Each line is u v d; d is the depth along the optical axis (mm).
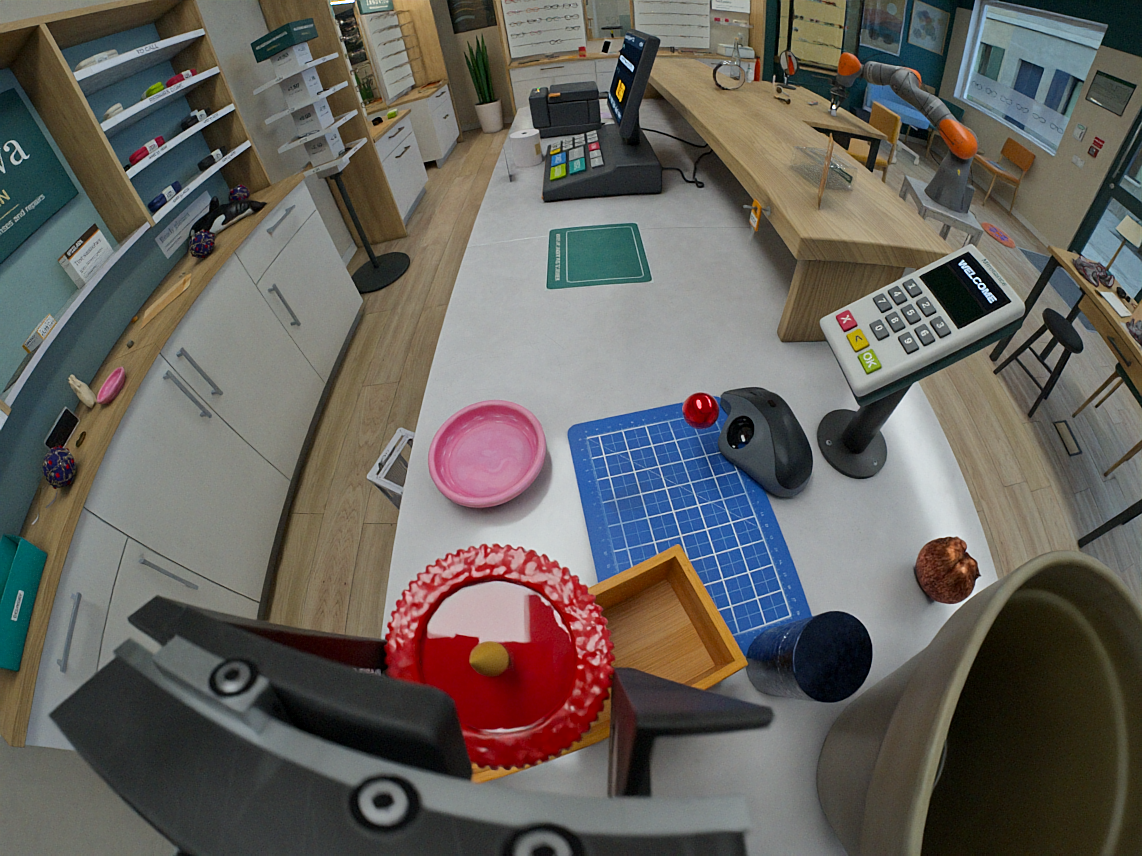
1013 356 1365
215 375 1085
